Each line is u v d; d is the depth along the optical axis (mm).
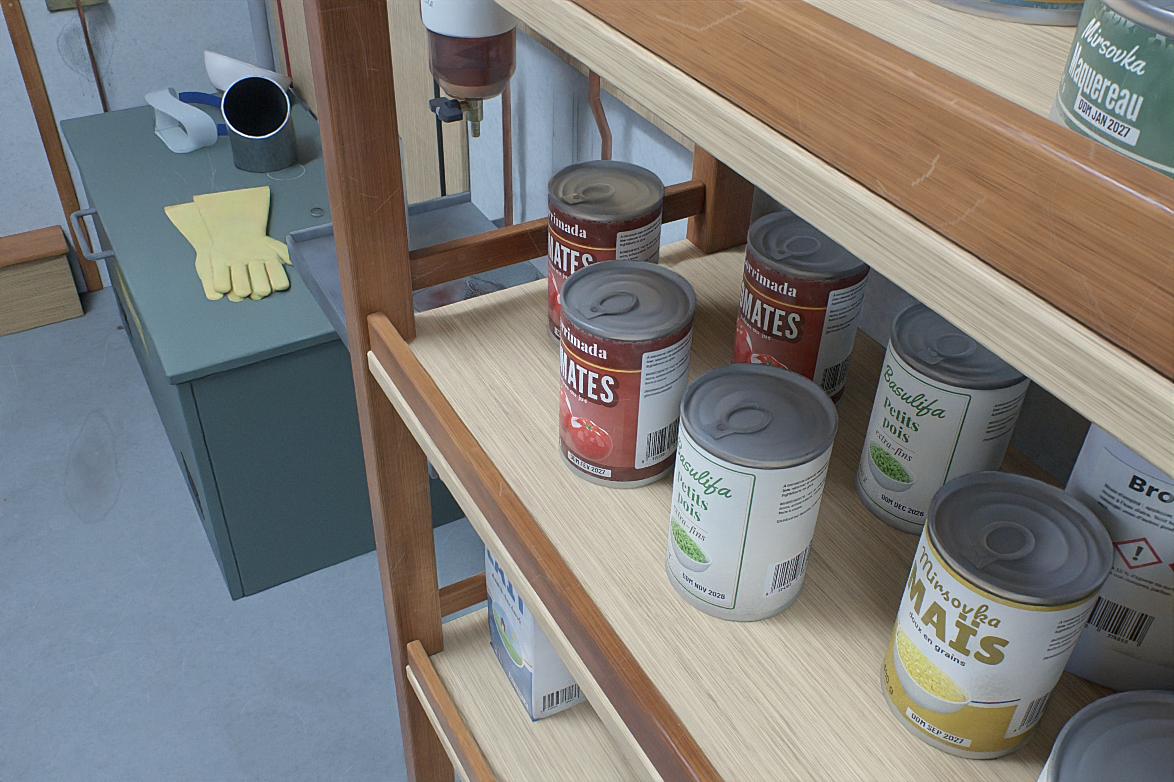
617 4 324
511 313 761
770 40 267
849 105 249
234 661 1501
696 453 501
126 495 1753
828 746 492
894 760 487
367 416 759
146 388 1971
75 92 1996
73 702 1444
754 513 502
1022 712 470
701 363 719
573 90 1059
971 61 317
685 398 517
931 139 229
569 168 704
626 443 603
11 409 1918
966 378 538
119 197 1666
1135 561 471
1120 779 353
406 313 721
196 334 1388
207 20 2040
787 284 617
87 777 1358
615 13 327
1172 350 193
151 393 1930
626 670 487
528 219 1246
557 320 720
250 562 1557
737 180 801
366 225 669
